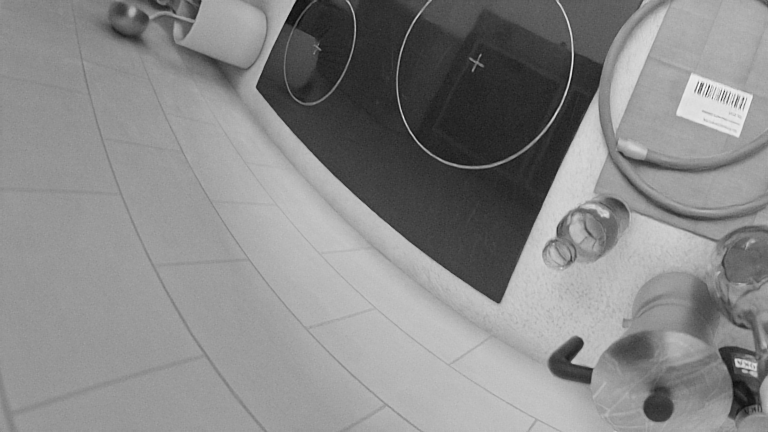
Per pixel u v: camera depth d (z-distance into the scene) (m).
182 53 0.352
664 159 0.430
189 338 0.094
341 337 0.215
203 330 0.107
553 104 0.455
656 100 0.463
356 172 0.412
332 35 0.465
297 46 0.457
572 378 0.224
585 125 0.455
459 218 0.408
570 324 0.386
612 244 0.331
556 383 0.344
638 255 0.415
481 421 0.229
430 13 0.482
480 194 0.418
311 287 0.240
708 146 0.450
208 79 0.376
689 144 0.450
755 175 0.442
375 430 0.152
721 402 0.218
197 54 0.397
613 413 0.210
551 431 0.262
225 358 0.106
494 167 0.429
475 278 0.388
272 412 0.104
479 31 0.477
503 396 0.278
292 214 0.314
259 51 0.450
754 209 0.420
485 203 0.416
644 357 0.223
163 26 0.346
